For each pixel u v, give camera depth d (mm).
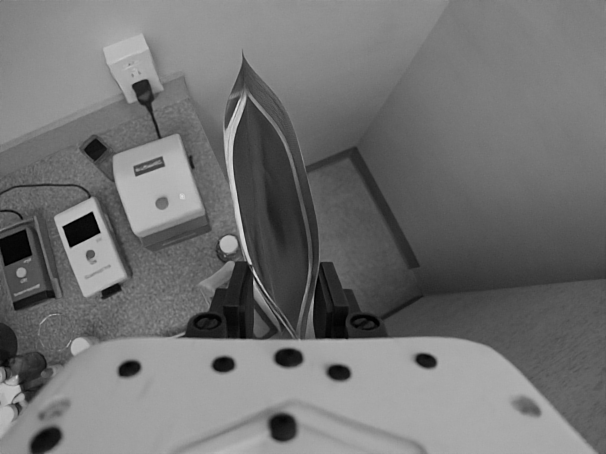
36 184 605
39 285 530
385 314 1488
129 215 510
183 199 527
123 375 57
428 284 1490
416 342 70
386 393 55
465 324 844
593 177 626
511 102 742
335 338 105
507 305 804
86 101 569
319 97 988
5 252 529
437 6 771
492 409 51
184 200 527
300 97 939
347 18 688
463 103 888
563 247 758
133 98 577
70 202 607
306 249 174
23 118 523
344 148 1566
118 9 434
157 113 670
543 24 594
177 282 596
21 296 522
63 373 58
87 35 447
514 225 890
